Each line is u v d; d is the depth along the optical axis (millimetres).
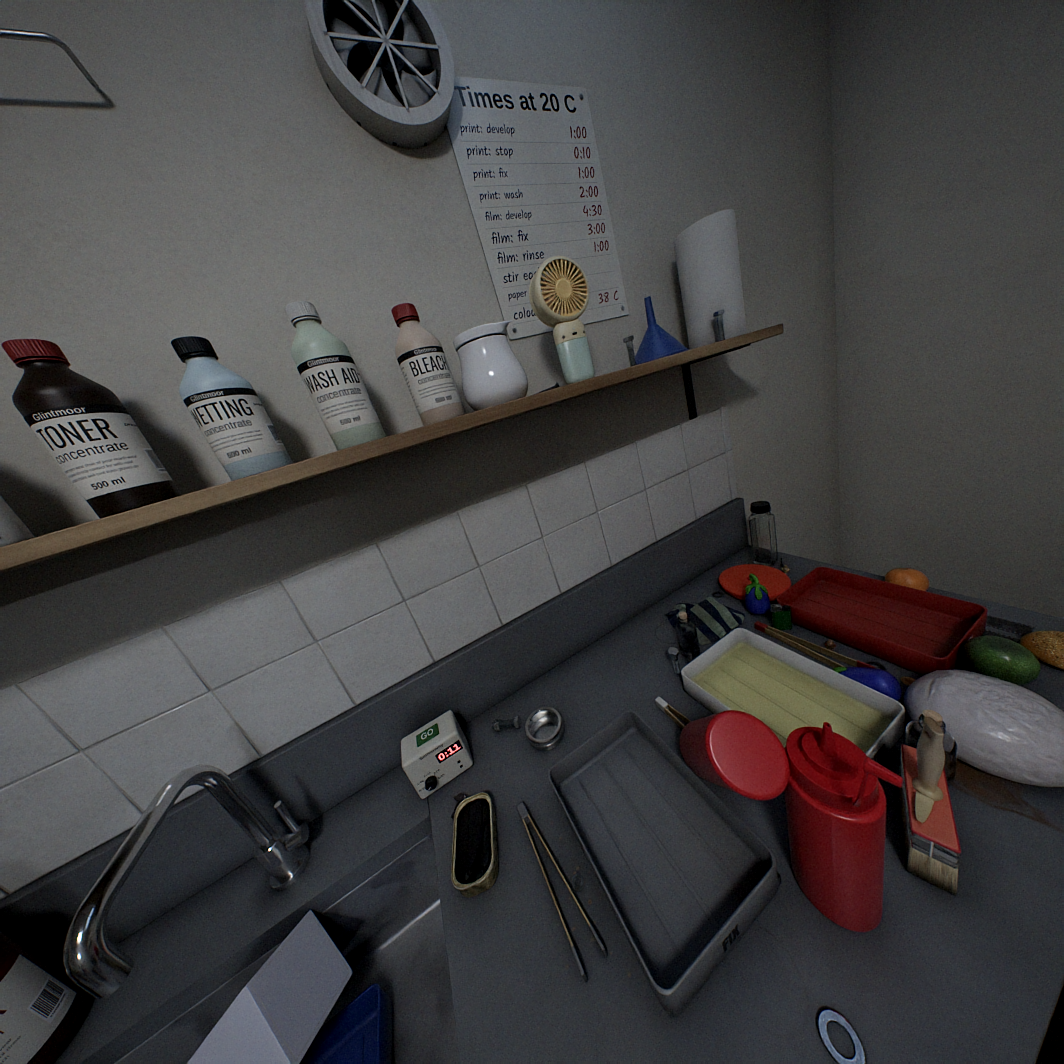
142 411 427
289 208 457
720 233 608
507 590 686
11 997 374
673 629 752
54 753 438
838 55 836
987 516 918
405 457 569
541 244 608
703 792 431
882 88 799
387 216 506
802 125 845
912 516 1055
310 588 534
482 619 672
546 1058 300
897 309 915
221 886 519
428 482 591
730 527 937
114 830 476
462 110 523
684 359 566
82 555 425
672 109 682
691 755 389
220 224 431
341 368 411
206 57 404
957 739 393
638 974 328
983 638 462
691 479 864
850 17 800
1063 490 797
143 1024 404
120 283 403
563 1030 311
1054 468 796
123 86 381
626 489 778
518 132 562
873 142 841
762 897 334
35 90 357
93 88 372
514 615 702
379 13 451
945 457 944
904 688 499
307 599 535
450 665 640
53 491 406
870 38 787
